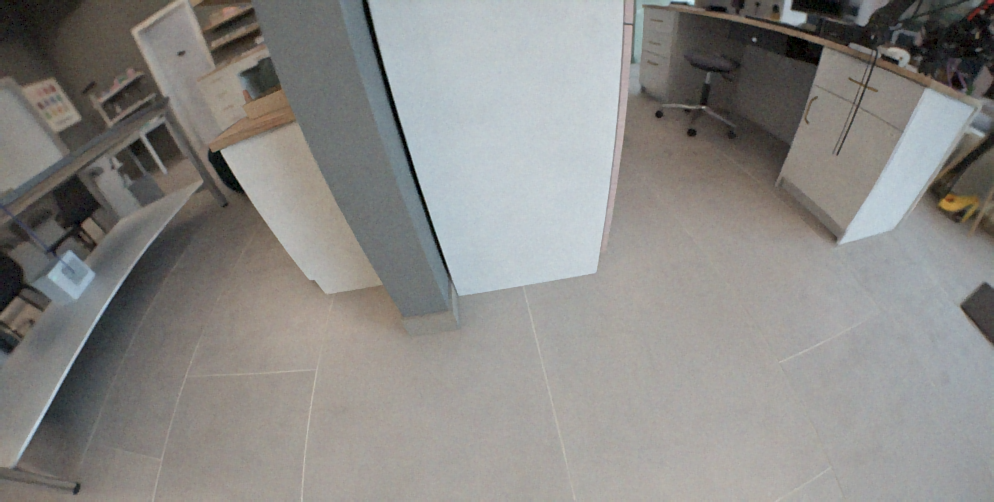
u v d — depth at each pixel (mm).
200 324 933
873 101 590
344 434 658
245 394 730
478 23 422
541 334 824
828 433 501
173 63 2436
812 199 1010
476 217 731
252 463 586
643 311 840
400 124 581
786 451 507
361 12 366
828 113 801
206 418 664
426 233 692
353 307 941
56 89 1508
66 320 696
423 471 596
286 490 546
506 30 437
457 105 528
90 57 1599
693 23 1497
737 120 1834
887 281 763
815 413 547
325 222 779
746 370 672
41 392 427
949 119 464
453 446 635
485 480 578
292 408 705
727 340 741
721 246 984
